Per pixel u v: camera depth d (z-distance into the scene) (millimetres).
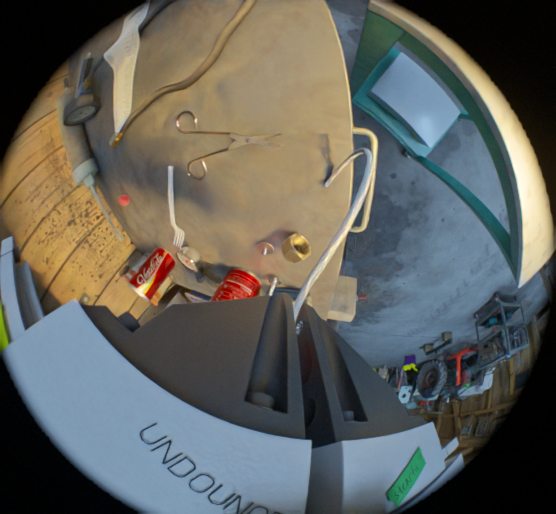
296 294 248
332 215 143
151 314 517
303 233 171
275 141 110
